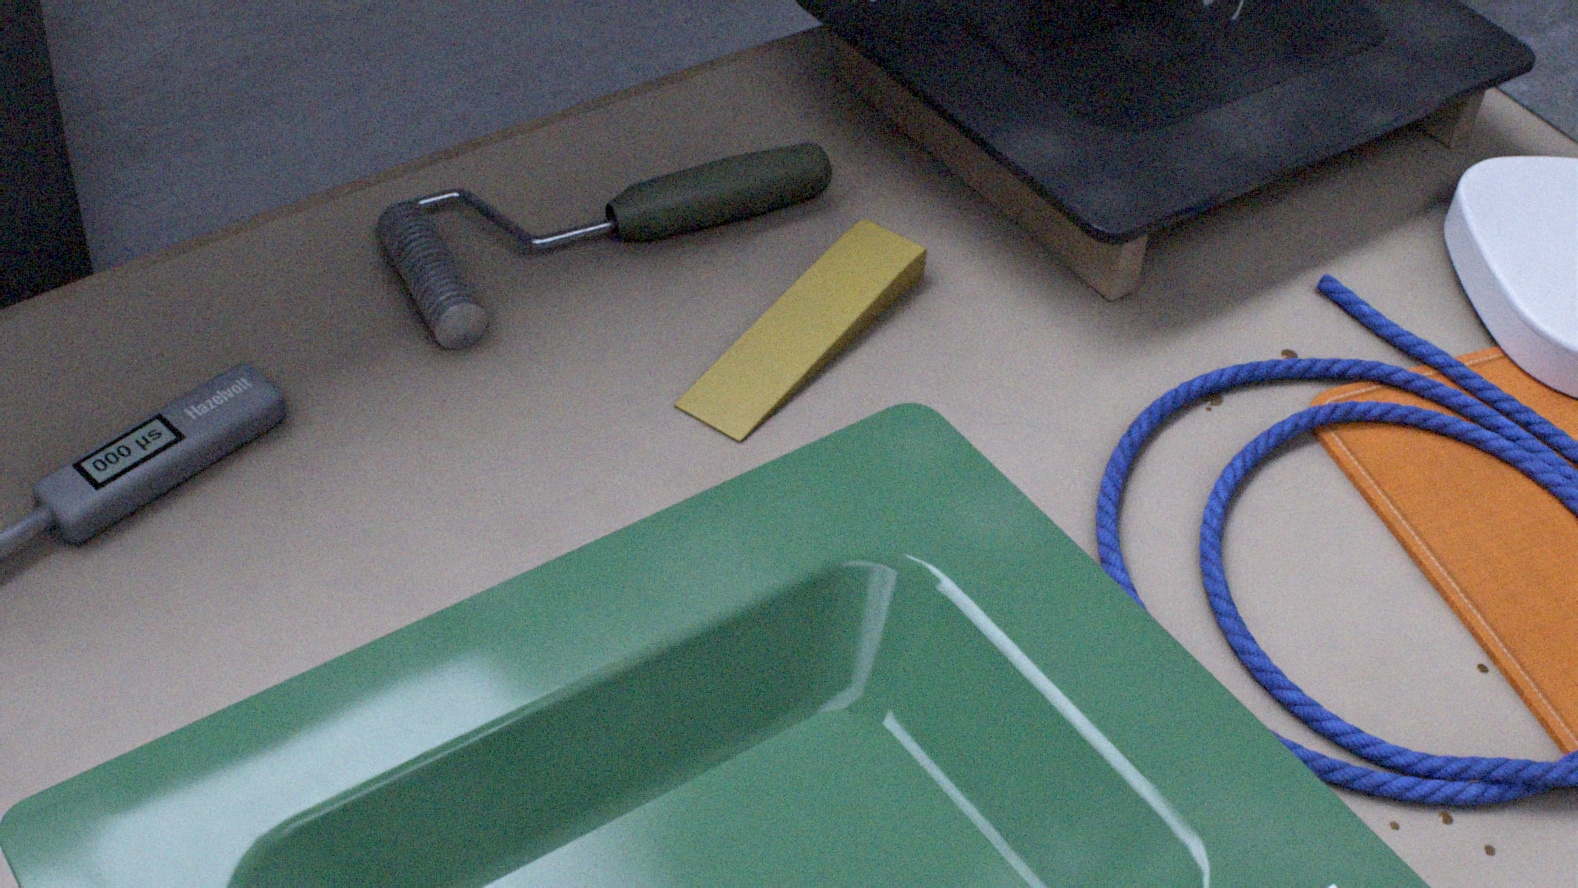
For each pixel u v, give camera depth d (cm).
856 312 75.2
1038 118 78.8
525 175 82.1
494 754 54.7
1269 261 81.5
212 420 67.7
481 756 54.5
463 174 81.9
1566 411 75.4
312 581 64.7
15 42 69.2
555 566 59.2
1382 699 64.2
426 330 74.4
